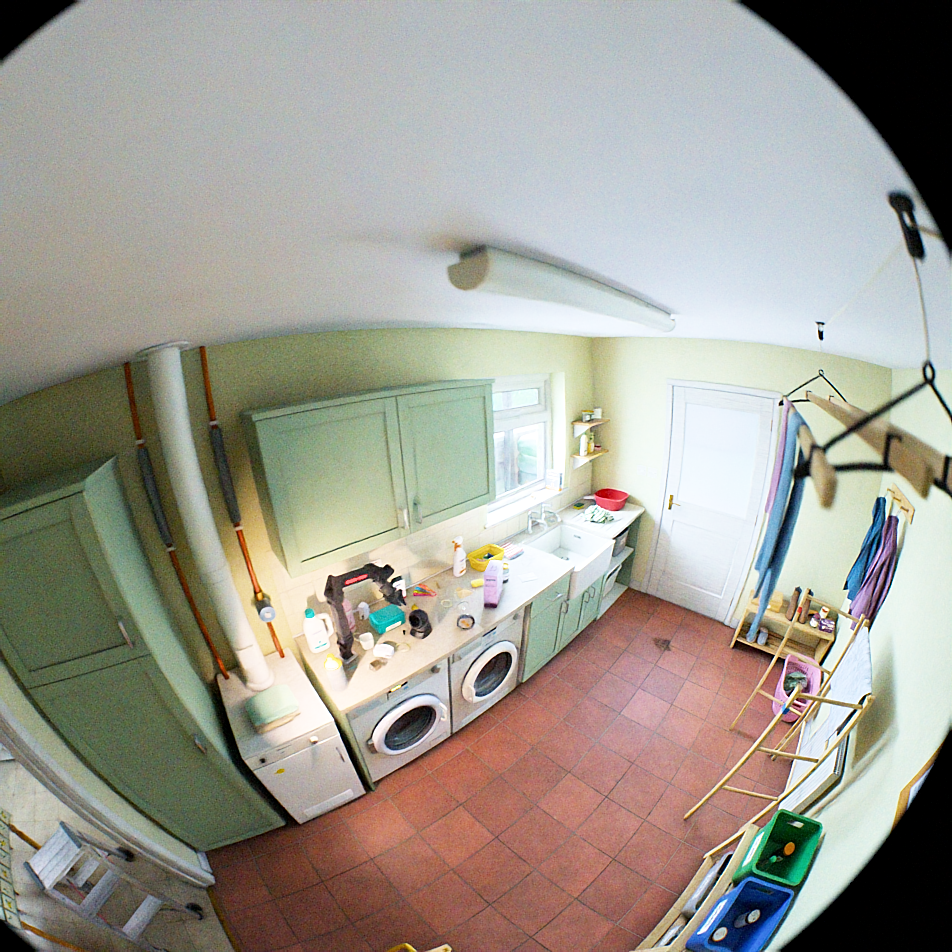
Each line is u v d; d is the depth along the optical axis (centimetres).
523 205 38.9
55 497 65.1
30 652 62.6
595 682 221.7
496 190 34.8
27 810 75.7
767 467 184.9
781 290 48.1
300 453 136.2
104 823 60.6
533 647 220.8
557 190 33.1
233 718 132.9
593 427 310.6
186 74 8.6
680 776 127.6
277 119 17.2
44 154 7.8
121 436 118.8
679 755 141.7
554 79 12.9
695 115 11.1
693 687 186.7
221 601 134.3
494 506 276.1
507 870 107.3
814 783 46.4
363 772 161.0
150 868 87.1
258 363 146.6
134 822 77.3
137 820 80.5
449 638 175.5
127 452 121.7
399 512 168.3
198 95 11.2
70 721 70.6
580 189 31.8
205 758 104.0
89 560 74.1
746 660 186.3
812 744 72.4
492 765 175.4
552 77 12.7
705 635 229.5
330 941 70.3
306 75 12.6
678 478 257.6
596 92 13.2
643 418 272.6
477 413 184.1
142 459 120.7
